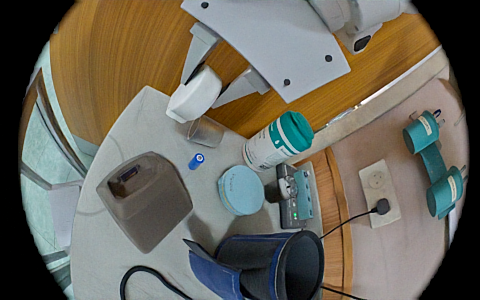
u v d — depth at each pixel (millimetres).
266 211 295
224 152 292
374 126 295
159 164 135
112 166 139
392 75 216
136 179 136
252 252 134
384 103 261
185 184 209
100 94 266
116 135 157
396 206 165
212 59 263
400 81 203
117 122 163
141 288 88
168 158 207
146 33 175
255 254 128
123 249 104
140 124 193
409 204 146
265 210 295
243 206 225
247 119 434
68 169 411
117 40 157
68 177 398
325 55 77
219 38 94
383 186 212
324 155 417
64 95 184
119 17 110
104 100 290
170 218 144
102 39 132
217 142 249
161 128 218
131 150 168
